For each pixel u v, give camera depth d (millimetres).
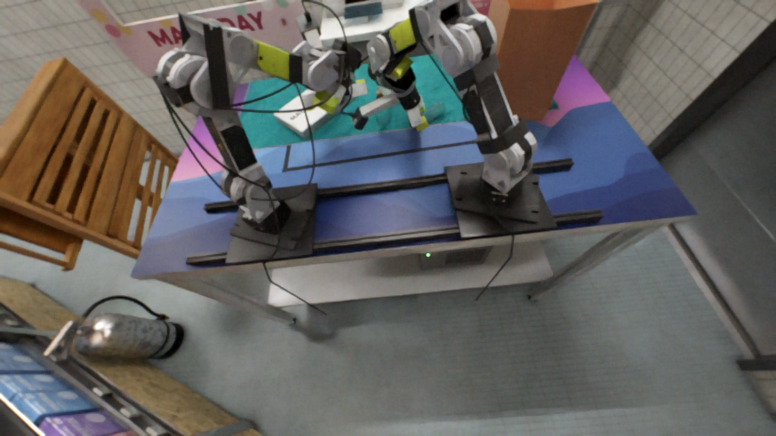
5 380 804
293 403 1217
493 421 1109
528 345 1233
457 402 1154
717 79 1073
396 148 753
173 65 341
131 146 1439
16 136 924
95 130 1253
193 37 375
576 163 663
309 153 781
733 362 1116
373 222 641
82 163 1139
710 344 1156
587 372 1157
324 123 833
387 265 1254
